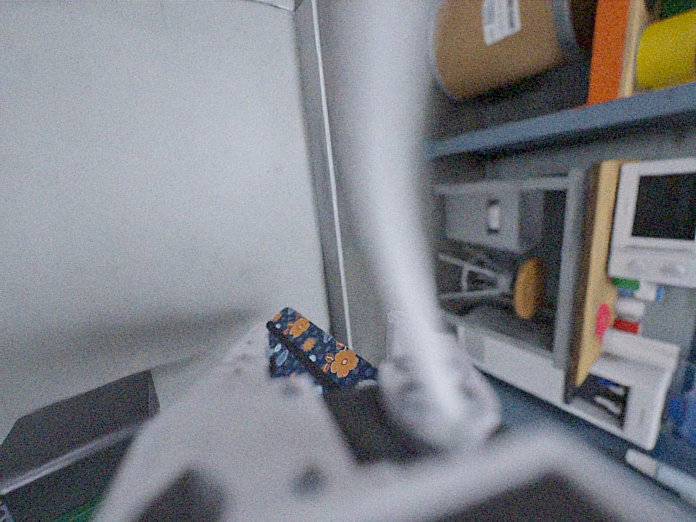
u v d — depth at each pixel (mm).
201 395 55
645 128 1239
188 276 192
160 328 186
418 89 1446
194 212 189
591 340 1218
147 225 175
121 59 157
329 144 214
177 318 191
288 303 240
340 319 255
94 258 162
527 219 1570
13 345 148
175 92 174
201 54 179
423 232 1624
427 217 1627
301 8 202
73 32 145
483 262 2075
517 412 1643
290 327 209
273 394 56
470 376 58
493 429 53
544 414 1611
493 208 1451
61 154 149
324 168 223
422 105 1479
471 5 1235
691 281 994
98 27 150
